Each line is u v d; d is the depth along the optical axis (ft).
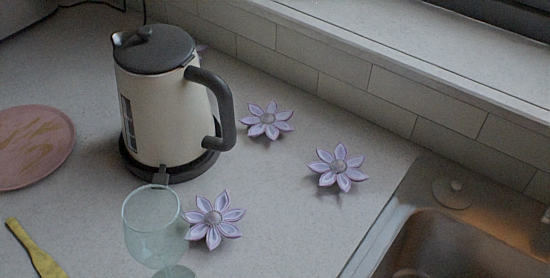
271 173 2.718
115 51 2.295
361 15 2.813
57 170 2.715
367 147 2.860
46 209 2.537
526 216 2.531
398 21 2.775
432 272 2.856
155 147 2.505
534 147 2.424
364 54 2.621
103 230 2.454
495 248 2.470
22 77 3.256
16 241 2.406
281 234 2.450
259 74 3.305
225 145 2.503
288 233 2.454
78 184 2.650
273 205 2.570
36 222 2.482
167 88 2.282
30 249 2.355
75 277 2.279
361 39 2.653
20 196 2.592
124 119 2.485
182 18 3.512
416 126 2.801
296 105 3.099
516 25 2.671
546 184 2.511
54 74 3.280
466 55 2.566
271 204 2.574
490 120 2.482
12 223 2.451
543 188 2.537
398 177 2.709
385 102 2.833
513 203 2.585
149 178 2.626
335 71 2.923
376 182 2.683
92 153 2.804
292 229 2.471
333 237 2.442
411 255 2.839
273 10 2.843
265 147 2.851
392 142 2.889
